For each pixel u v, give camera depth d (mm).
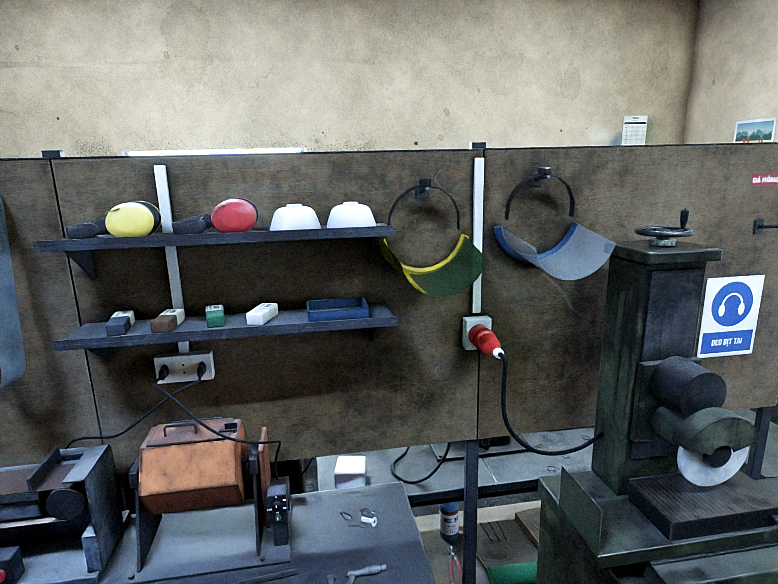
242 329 1176
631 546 1116
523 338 1492
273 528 1261
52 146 3449
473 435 1545
